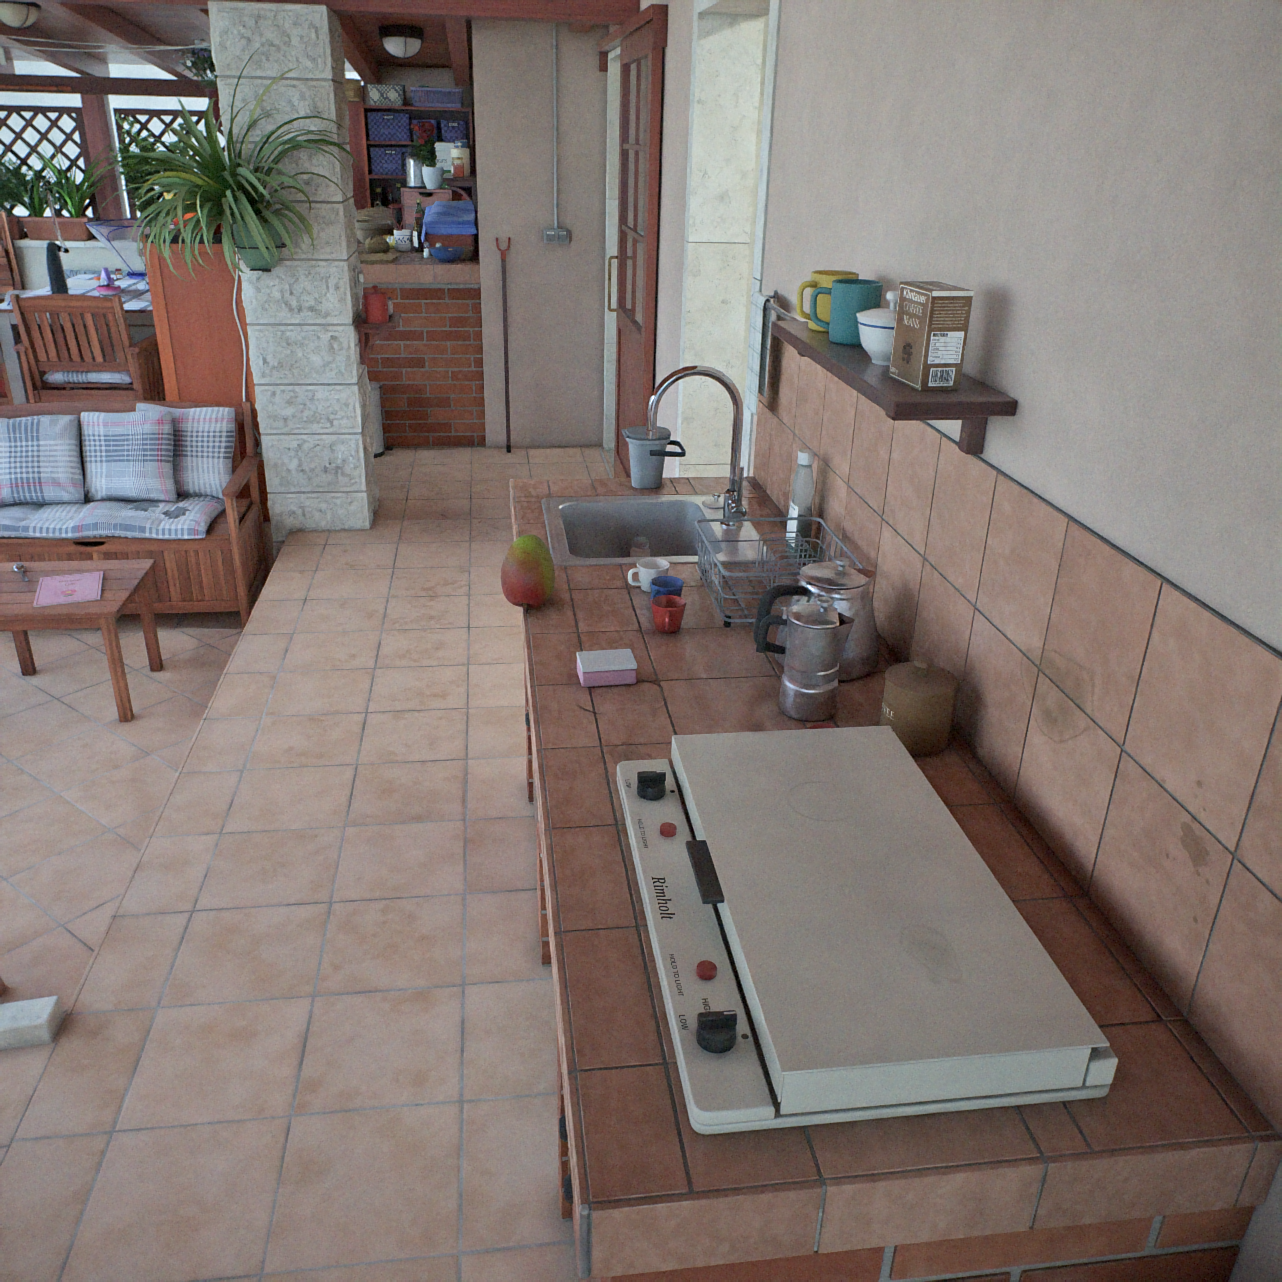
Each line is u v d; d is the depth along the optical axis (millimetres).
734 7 3215
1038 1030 1012
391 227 7043
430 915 2621
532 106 5766
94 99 7406
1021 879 1327
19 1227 1860
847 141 2078
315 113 4369
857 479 2060
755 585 2173
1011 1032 1009
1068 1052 996
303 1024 2294
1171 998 1146
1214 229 1049
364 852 2842
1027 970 1085
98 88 7383
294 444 4907
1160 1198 999
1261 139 982
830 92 2168
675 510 2667
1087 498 1288
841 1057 977
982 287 1539
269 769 3196
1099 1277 1045
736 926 1135
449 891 2706
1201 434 1078
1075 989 1156
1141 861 1188
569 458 6306
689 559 2285
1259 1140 987
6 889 3117
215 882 2715
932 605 1728
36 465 4546
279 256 4462
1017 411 1450
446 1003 2359
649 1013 1110
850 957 1096
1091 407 1272
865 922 1146
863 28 1973
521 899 2684
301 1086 2147
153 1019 2297
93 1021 2288
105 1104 2096
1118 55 1195
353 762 3242
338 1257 1824
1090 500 1281
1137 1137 986
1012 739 1475
